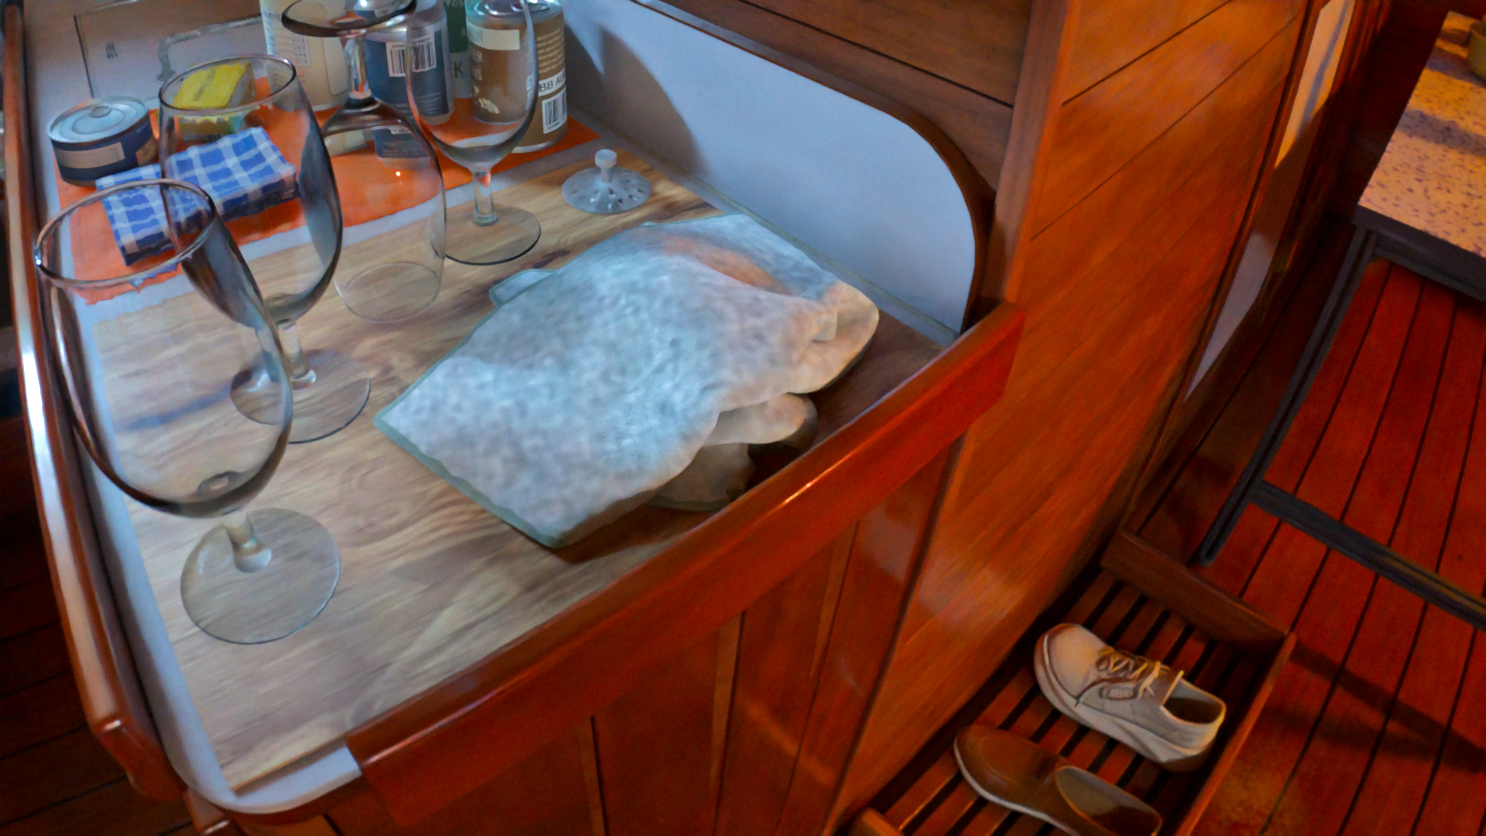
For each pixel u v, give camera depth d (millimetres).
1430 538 1198
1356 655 1020
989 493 637
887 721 757
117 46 877
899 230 515
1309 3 928
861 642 579
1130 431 1009
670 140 677
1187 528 1319
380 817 280
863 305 499
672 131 672
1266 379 1657
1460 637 995
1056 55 418
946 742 985
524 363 435
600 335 435
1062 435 736
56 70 811
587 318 447
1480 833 690
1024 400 601
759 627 439
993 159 468
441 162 674
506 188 638
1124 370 825
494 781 324
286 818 240
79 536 294
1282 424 1106
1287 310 1874
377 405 428
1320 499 1334
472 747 261
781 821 680
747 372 385
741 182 622
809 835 797
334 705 272
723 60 605
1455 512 1238
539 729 285
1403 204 954
